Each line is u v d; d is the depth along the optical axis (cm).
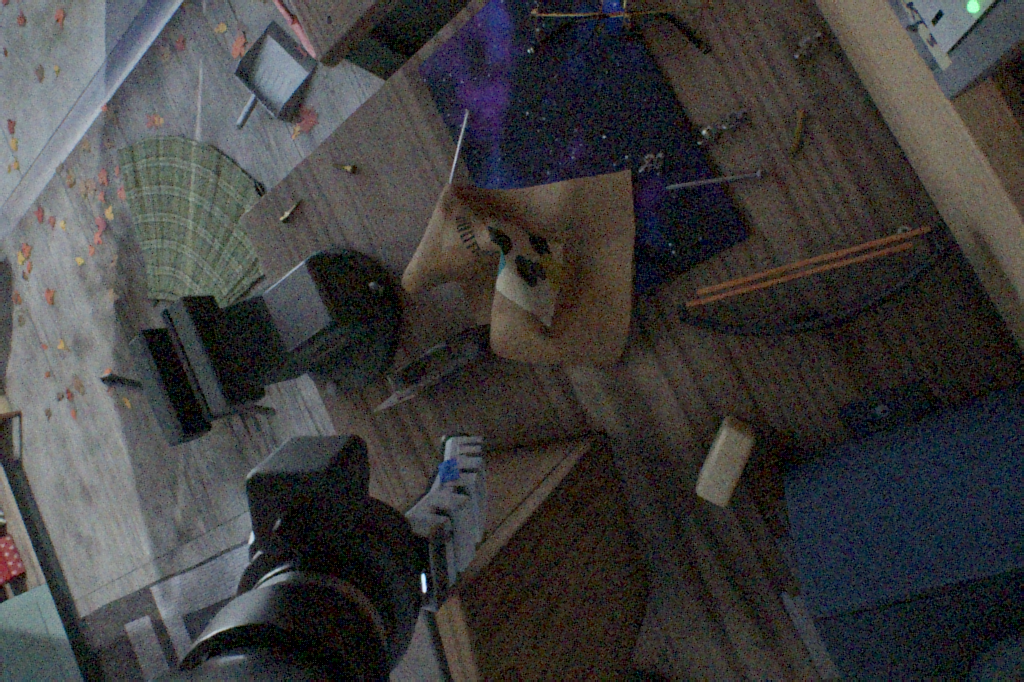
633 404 41.8
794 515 29.3
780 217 36.1
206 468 207.1
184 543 218.6
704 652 41.6
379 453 53.3
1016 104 39.7
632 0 38.6
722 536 40.1
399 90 47.7
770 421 37.8
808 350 36.3
